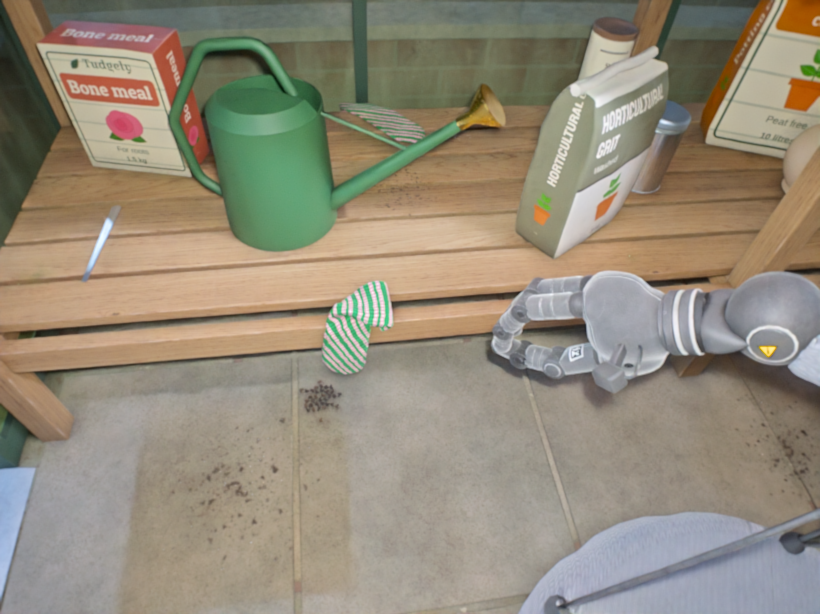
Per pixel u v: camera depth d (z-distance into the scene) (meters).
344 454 0.892
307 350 1.021
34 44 0.895
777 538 0.655
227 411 0.931
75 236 0.827
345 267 0.810
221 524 0.809
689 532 0.653
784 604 0.600
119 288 0.763
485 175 0.970
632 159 0.790
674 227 0.905
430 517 0.832
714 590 0.609
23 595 0.727
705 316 0.448
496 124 0.680
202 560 0.774
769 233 0.766
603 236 0.881
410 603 0.753
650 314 0.476
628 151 0.756
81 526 0.794
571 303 0.510
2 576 0.742
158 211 0.871
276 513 0.824
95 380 0.956
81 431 0.892
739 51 0.971
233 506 0.828
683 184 0.985
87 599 0.731
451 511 0.840
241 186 0.739
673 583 0.613
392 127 1.046
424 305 1.105
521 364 0.615
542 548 0.809
